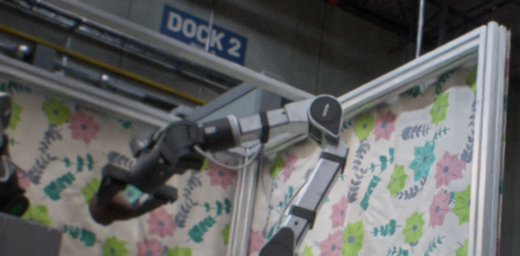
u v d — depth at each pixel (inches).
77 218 105.11
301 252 107.44
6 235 71.13
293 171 112.52
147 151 79.07
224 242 115.64
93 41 535.51
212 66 101.26
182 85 564.11
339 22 646.19
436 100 97.47
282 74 609.19
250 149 117.69
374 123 103.90
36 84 103.46
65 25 527.30
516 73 742.47
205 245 113.84
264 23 608.83
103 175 76.45
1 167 74.39
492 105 87.94
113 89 536.99
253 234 115.45
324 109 76.31
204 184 115.78
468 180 91.15
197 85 570.23
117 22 94.57
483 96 88.93
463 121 93.61
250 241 115.28
